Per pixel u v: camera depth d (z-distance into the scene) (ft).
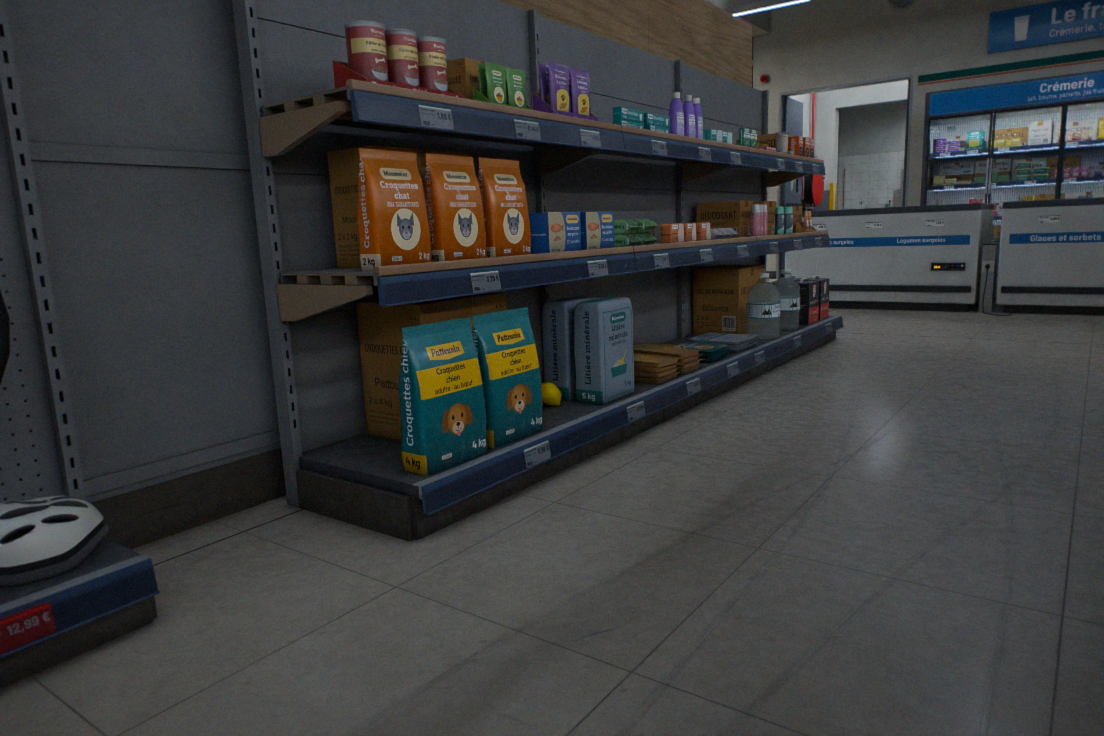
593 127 8.487
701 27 13.924
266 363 7.187
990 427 8.836
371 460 6.847
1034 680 4.041
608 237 8.942
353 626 4.891
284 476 7.148
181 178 6.394
